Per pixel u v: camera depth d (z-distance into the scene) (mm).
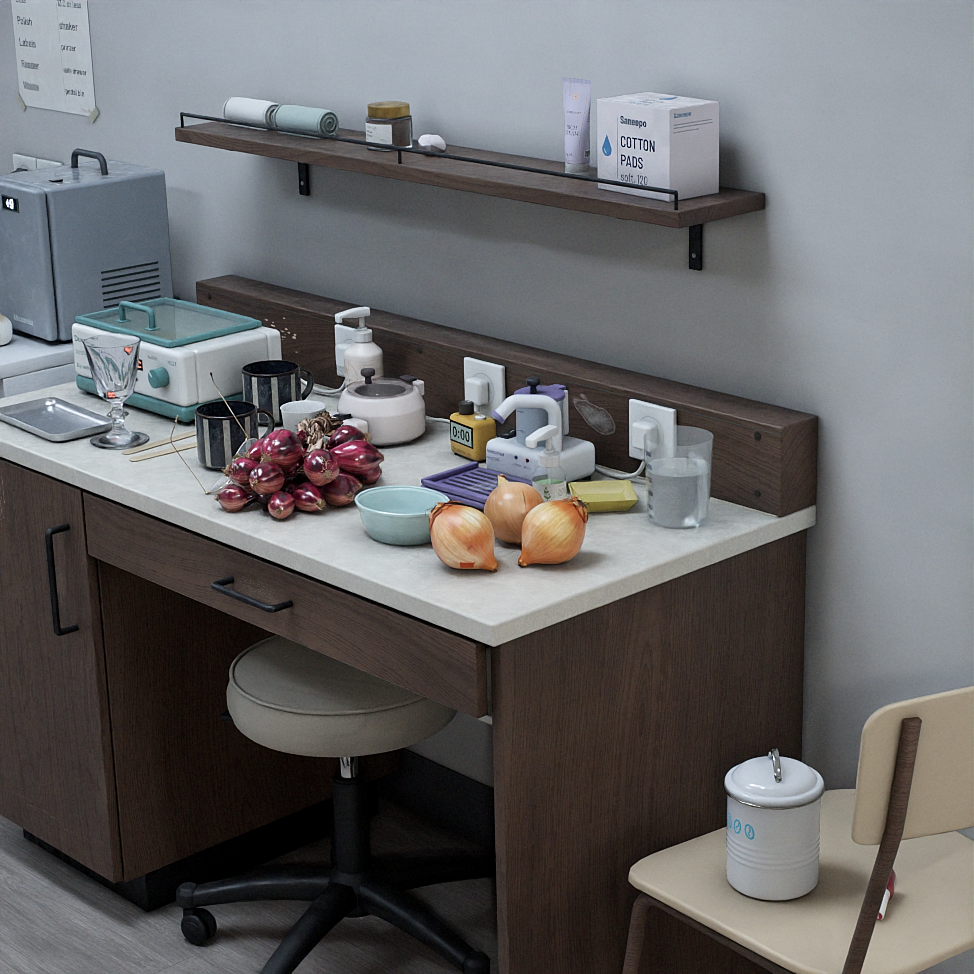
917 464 2802
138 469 3162
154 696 3358
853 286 2812
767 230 2896
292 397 3347
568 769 2719
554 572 2716
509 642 2596
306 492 2944
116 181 3698
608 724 2754
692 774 2894
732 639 2891
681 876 2591
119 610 3277
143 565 3103
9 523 3365
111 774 3335
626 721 2777
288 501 2924
